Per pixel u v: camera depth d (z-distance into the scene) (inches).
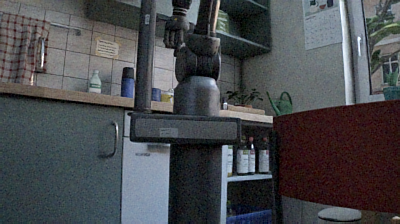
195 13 77.86
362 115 21.93
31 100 42.30
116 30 77.84
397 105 19.77
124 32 79.22
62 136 44.76
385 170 19.98
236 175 73.52
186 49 40.30
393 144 19.73
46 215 41.98
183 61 40.38
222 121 35.89
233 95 96.97
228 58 101.78
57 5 68.92
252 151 76.48
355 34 79.39
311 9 85.32
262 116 71.48
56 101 44.63
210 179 37.18
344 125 23.21
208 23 39.20
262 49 94.89
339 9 78.25
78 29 69.31
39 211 41.43
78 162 45.92
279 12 94.65
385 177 19.91
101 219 47.20
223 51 98.39
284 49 92.09
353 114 22.60
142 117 34.73
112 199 48.73
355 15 79.60
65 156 44.76
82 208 45.51
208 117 35.79
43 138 42.96
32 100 42.40
